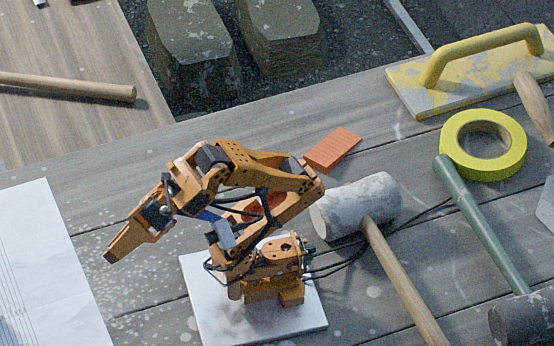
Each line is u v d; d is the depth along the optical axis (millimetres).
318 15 3457
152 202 1507
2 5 2397
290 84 3283
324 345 1696
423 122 1962
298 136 1945
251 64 3333
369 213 1784
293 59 3281
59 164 1910
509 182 1881
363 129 1953
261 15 3308
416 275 1771
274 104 1990
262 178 1556
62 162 1913
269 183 1567
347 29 3420
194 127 1958
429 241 1810
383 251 1747
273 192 1649
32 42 2328
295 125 1960
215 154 1517
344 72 3311
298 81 3290
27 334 1708
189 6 3301
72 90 2216
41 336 1706
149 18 3306
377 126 1957
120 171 1900
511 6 3551
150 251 1801
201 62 3172
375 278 1768
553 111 1977
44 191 1874
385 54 3355
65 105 2221
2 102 2227
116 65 2286
